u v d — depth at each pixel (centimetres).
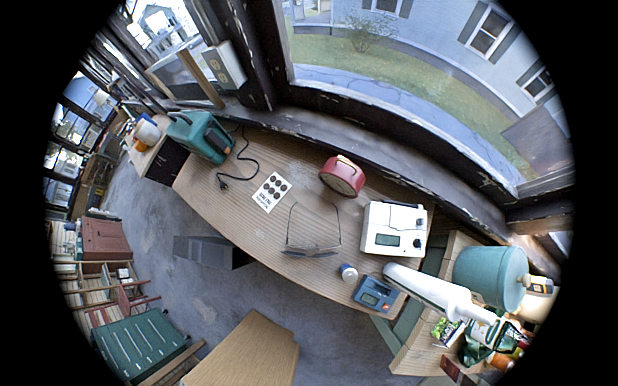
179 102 48.3
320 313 94.1
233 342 54.7
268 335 75.2
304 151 41.8
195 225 124.8
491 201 23.9
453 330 16.8
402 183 30.6
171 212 132.4
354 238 33.4
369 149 31.5
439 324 21.7
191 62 22.4
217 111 41.5
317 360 78.2
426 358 18.8
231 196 39.4
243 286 104.6
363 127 33.6
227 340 53.8
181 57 19.7
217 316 95.0
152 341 47.5
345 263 31.5
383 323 41.0
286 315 95.1
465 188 26.2
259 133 45.6
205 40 17.4
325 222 35.2
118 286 65.4
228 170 42.3
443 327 19.9
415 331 24.5
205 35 16.1
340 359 76.9
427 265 39.5
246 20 14.4
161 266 112.1
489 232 22.4
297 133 34.5
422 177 28.4
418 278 17.6
